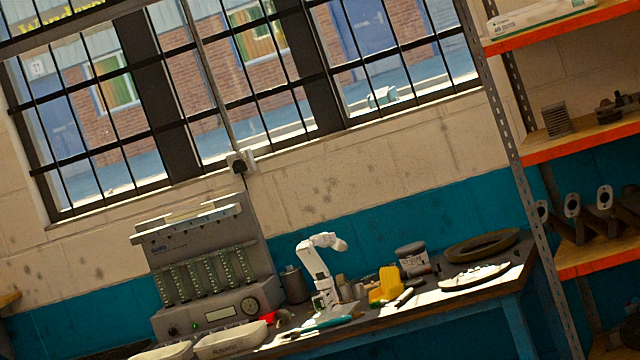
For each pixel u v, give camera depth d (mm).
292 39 5497
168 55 5592
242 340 4965
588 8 4719
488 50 4716
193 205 5645
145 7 5567
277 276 5524
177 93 5606
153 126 5702
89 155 5747
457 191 5380
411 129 5380
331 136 5455
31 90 5761
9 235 5869
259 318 5321
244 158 5506
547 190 5255
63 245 5816
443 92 5396
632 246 4757
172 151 5703
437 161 5376
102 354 5815
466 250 5268
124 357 5793
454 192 5384
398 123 5384
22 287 5900
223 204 5491
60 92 5733
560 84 5210
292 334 4880
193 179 5641
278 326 5132
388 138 5408
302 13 5468
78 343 5888
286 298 5629
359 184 5466
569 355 5282
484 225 5383
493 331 5450
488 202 5359
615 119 4786
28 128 5844
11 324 5948
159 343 5497
